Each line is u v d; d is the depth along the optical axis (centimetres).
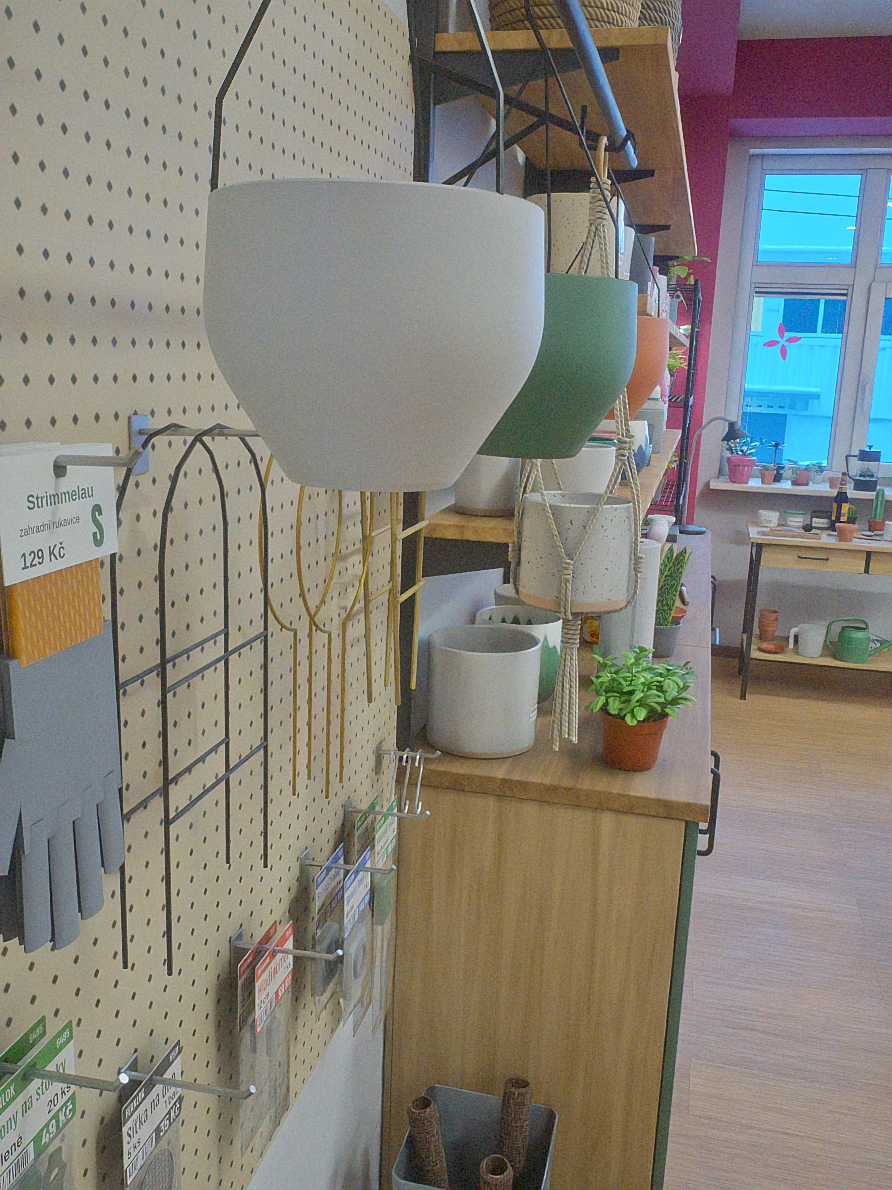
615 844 155.0
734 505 540.8
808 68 457.0
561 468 149.6
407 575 154.1
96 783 59.2
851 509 492.9
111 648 60.0
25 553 51.4
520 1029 165.1
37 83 62.0
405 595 126.1
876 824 358.2
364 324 32.4
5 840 51.5
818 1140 210.0
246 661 99.1
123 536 75.8
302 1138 135.6
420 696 175.7
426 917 165.0
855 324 522.4
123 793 79.1
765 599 546.7
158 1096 84.4
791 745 430.5
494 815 158.7
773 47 458.5
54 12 62.9
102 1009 79.0
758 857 330.6
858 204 513.0
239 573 95.8
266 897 109.6
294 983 120.5
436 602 180.8
